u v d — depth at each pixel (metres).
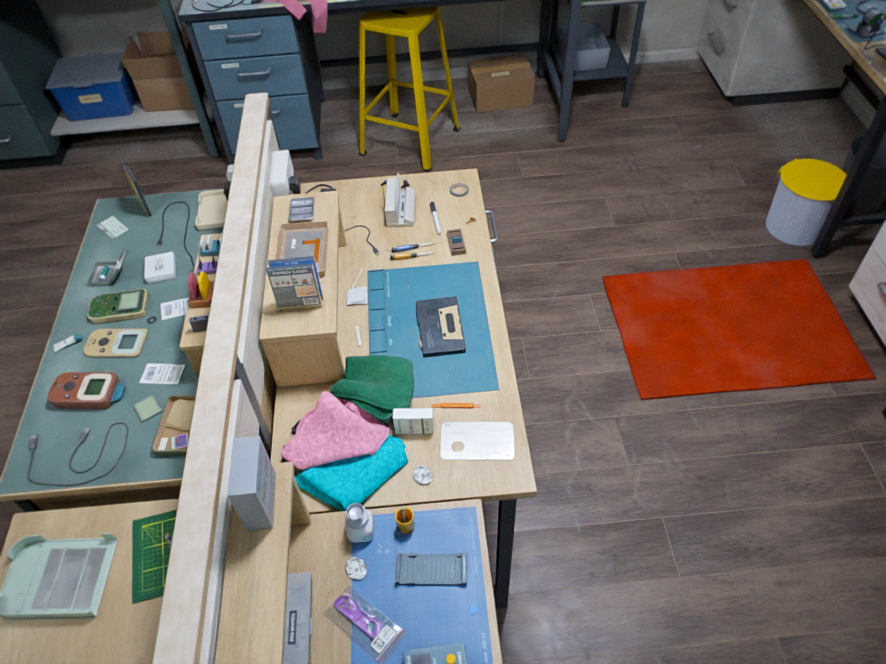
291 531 1.440
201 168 3.516
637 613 2.072
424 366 1.725
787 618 2.044
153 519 1.500
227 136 3.329
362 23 3.035
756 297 2.815
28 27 3.340
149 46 3.509
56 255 3.161
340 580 1.372
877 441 2.393
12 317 2.933
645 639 2.026
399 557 1.380
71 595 1.403
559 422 2.496
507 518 1.648
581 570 2.160
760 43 3.382
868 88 3.369
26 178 3.530
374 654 1.282
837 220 2.783
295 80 3.143
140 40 3.490
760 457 2.375
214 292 1.482
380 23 3.022
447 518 1.442
